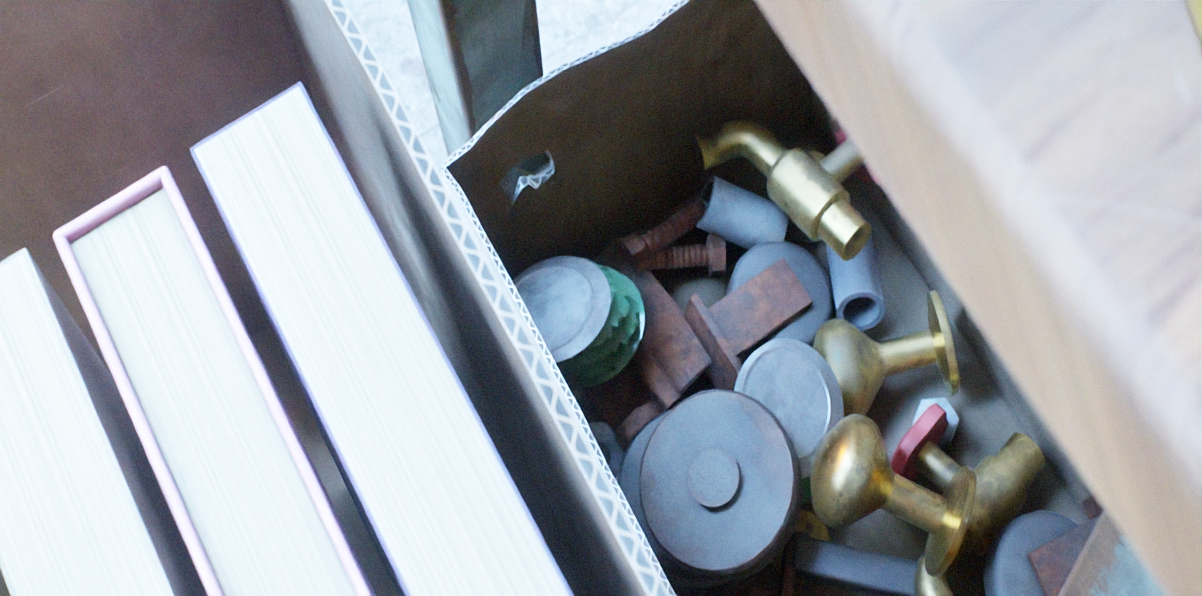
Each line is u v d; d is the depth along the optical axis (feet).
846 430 2.845
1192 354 0.588
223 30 1.443
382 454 1.109
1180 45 0.638
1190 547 0.605
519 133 2.937
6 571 1.095
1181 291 0.598
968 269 0.676
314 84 1.510
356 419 1.120
